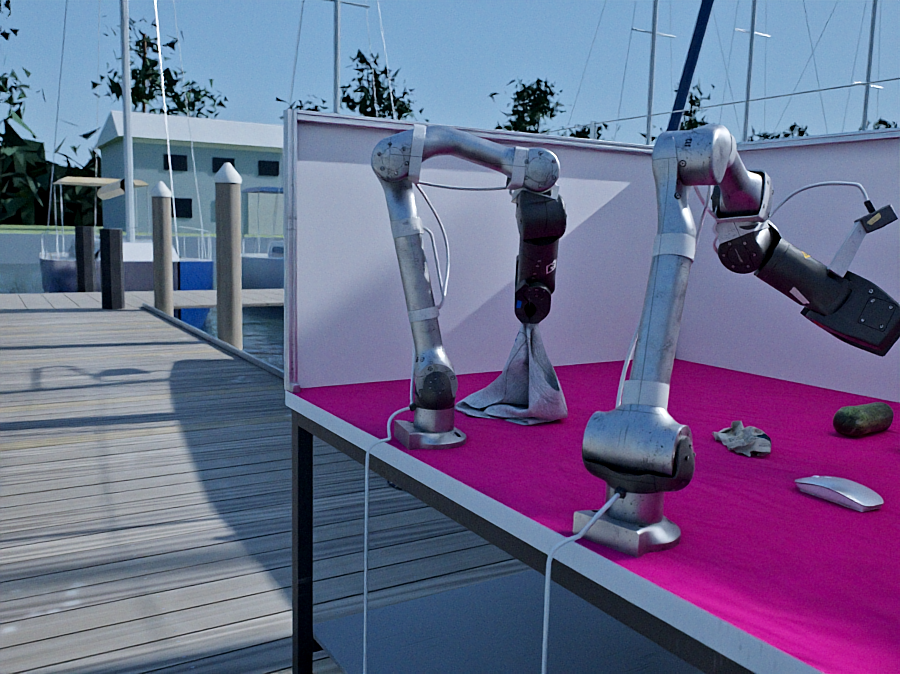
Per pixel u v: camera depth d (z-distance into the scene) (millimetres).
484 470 1159
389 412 1507
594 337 2122
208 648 2112
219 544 2796
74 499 3212
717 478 1147
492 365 1962
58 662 2027
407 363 1837
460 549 2799
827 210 1826
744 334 2036
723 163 942
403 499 3300
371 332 1779
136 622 2238
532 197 1252
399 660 1643
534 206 1248
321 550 2762
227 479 3507
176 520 3013
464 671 1608
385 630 1764
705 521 975
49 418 4505
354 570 2608
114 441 4065
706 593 779
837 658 665
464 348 1913
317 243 1688
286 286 1657
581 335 2098
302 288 1683
